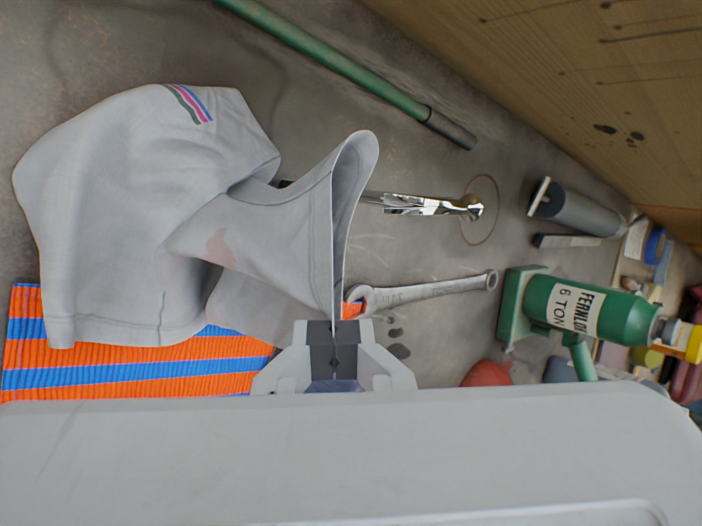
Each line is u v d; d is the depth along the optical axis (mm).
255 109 332
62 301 232
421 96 453
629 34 331
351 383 380
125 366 302
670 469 102
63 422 108
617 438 109
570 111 520
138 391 312
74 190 230
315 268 184
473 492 96
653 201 929
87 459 100
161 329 312
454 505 93
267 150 316
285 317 210
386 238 462
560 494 96
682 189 771
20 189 237
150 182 265
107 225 275
